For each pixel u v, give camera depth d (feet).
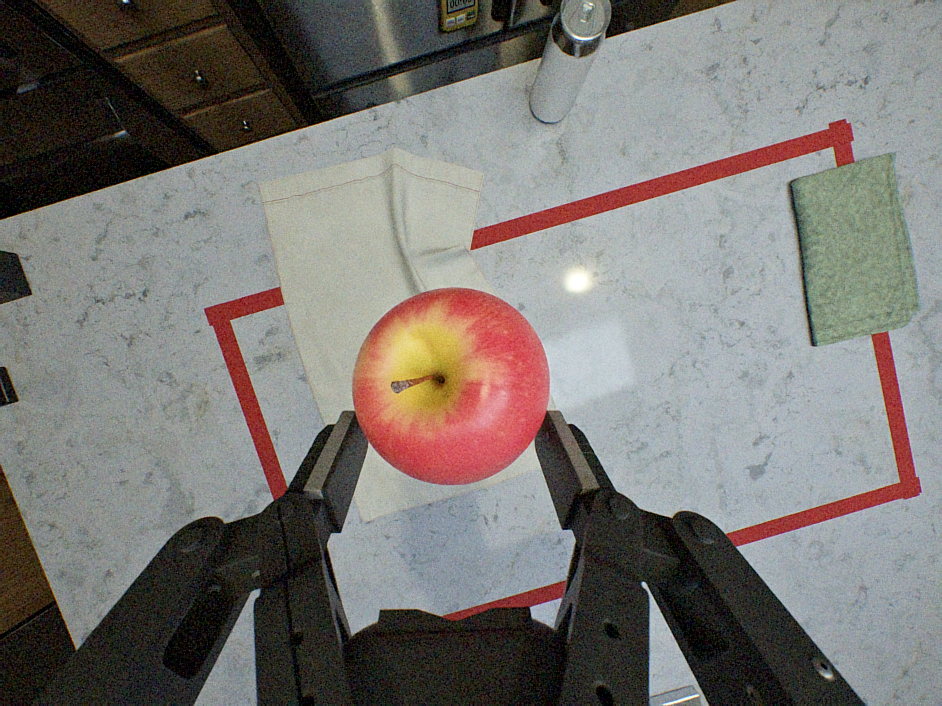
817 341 1.516
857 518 1.618
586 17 1.067
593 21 1.069
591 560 0.202
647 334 1.538
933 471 1.608
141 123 2.389
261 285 1.495
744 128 1.481
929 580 1.648
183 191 1.461
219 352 1.513
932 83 1.480
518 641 0.175
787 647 0.173
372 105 2.251
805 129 1.485
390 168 1.413
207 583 0.220
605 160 1.481
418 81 2.193
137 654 0.164
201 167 1.455
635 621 0.169
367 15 1.686
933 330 1.559
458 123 1.460
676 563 0.231
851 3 1.450
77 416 1.523
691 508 1.601
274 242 1.477
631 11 2.154
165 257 1.480
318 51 1.791
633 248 1.510
